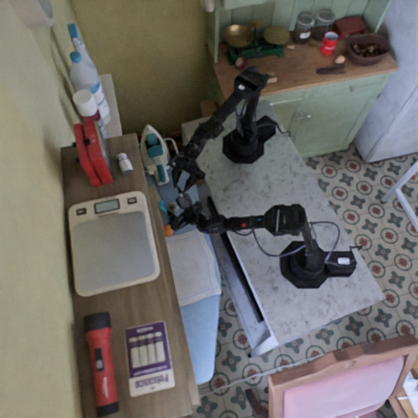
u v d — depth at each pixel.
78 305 0.707
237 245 1.500
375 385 1.264
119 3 1.745
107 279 0.703
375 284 1.432
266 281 1.432
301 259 1.390
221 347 2.146
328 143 2.583
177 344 0.676
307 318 1.368
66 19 1.427
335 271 1.413
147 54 2.042
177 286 1.428
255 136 1.660
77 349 0.670
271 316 1.370
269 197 1.607
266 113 1.830
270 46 1.997
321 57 2.038
